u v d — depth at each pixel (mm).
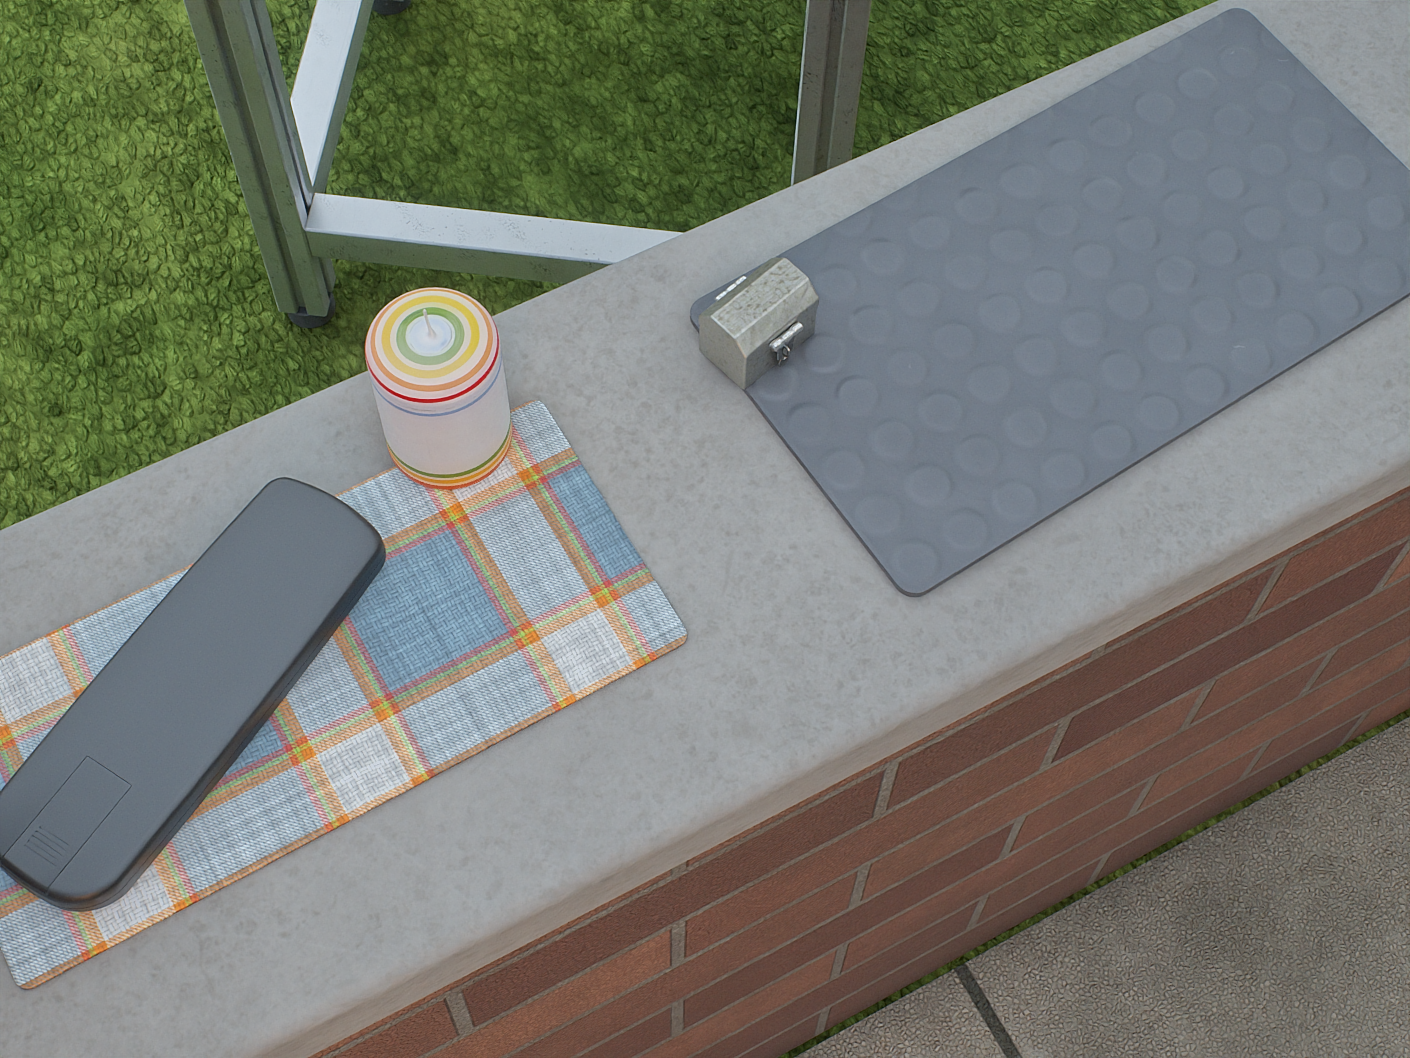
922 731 834
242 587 804
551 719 803
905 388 873
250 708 780
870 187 928
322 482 851
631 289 900
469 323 793
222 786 786
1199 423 870
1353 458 866
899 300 895
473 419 804
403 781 788
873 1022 1395
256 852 774
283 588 804
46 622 819
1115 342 886
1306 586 1045
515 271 1546
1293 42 974
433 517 843
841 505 846
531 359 882
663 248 911
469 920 764
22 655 810
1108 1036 1393
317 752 793
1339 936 1429
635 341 887
